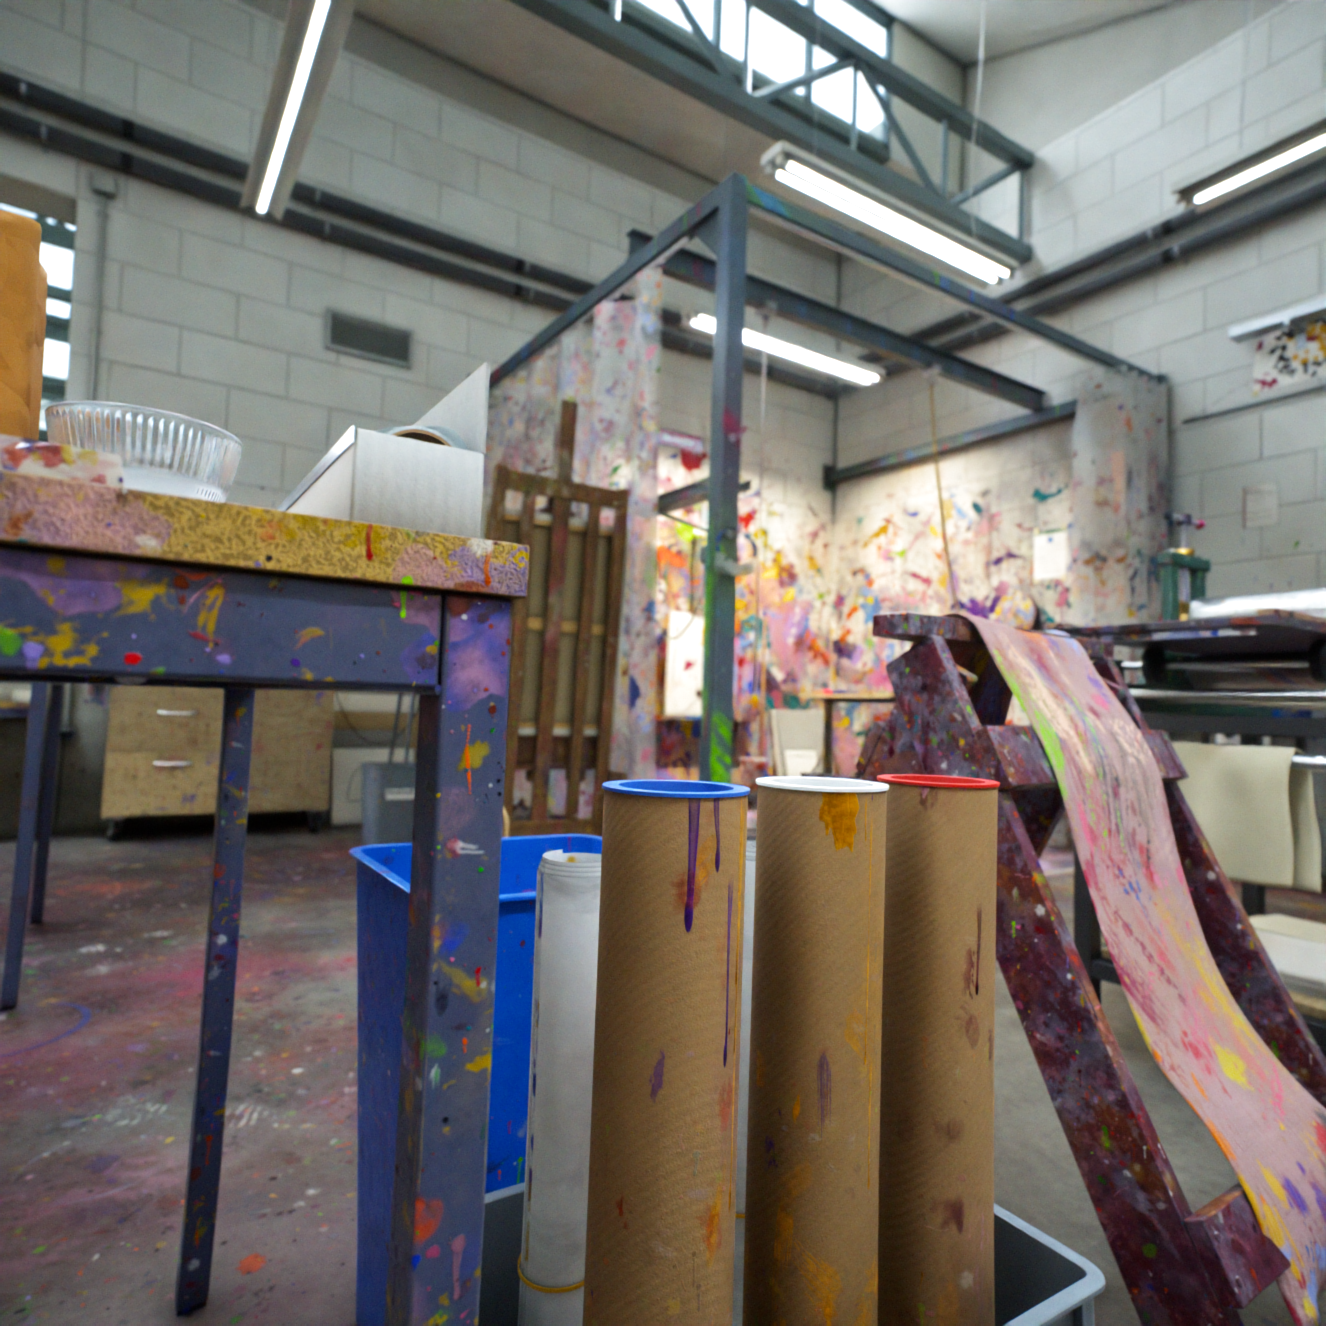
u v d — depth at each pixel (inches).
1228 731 63.02
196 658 11.69
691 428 238.46
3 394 20.31
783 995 20.60
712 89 159.14
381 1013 34.11
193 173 172.37
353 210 185.41
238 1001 73.36
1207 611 77.71
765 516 251.91
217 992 37.85
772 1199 20.40
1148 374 180.22
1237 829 58.48
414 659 13.34
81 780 158.58
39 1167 47.87
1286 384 165.15
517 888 42.87
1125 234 194.04
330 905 108.00
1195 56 184.72
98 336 162.50
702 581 236.41
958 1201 22.42
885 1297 23.04
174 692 150.59
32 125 155.13
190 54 173.23
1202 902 43.43
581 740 124.66
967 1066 22.67
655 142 228.30
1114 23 200.60
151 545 11.27
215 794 153.58
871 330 174.87
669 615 229.99
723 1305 18.15
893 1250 22.92
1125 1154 30.74
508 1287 25.41
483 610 13.96
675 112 211.66
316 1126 52.60
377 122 192.98
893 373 246.41
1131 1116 30.65
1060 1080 32.76
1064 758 38.37
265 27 180.97
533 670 122.08
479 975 13.71
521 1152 30.74
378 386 191.04
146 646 11.37
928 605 233.74
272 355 179.11
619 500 126.61
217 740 154.05
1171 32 189.43
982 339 224.68
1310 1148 34.06
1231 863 58.77
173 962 83.35
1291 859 56.42
